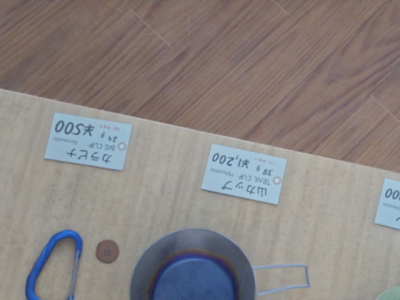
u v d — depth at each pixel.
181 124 2.012
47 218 1.207
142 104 2.015
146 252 1.166
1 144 1.228
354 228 1.246
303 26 2.105
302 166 1.262
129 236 1.212
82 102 2.003
